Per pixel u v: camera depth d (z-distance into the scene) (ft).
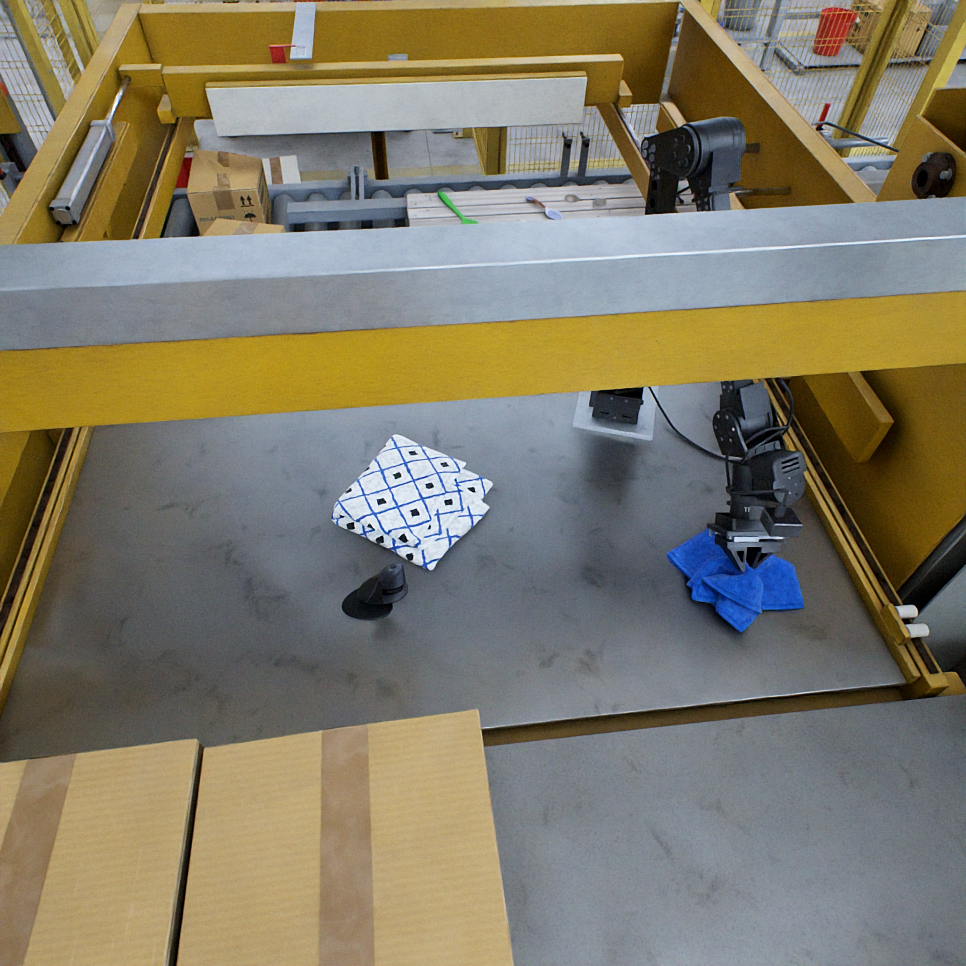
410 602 3.779
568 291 2.510
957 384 3.587
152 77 6.625
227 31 7.509
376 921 2.142
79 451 4.348
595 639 3.656
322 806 2.345
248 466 4.376
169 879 2.204
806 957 2.793
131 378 2.598
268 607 3.748
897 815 3.128
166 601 3.763
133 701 3.413
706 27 7.294
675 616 3.749
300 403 2.786
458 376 2.775
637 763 3.247
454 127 7.119
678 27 14.679
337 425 4.613
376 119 6.974
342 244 2.448
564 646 3.628
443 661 3.565
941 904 2.918
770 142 6.494
